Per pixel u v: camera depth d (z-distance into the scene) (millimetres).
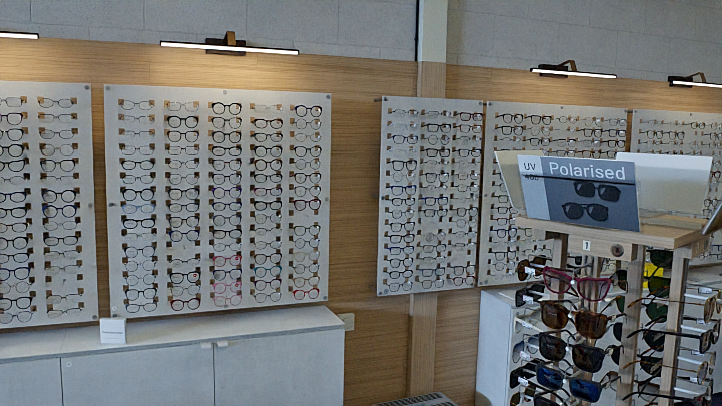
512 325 3047
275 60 2721
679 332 1115
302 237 2751
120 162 2526
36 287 2352
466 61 3115
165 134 2581
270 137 2575
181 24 2565
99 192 2509
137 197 2457
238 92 2559
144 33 2513
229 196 2600
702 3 3711
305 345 2627
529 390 1412
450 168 2994
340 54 2852
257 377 2561
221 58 2629
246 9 2660
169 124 2412
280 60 2729
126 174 2429
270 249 2700
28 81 2251
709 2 3733
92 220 2401
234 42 2468
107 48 2450
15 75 2334
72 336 2424
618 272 1385
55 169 2326
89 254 2413
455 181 3014
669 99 3675
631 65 3546
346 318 2981
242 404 2551
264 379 2574
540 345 1131
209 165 2551
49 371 2240
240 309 2806
